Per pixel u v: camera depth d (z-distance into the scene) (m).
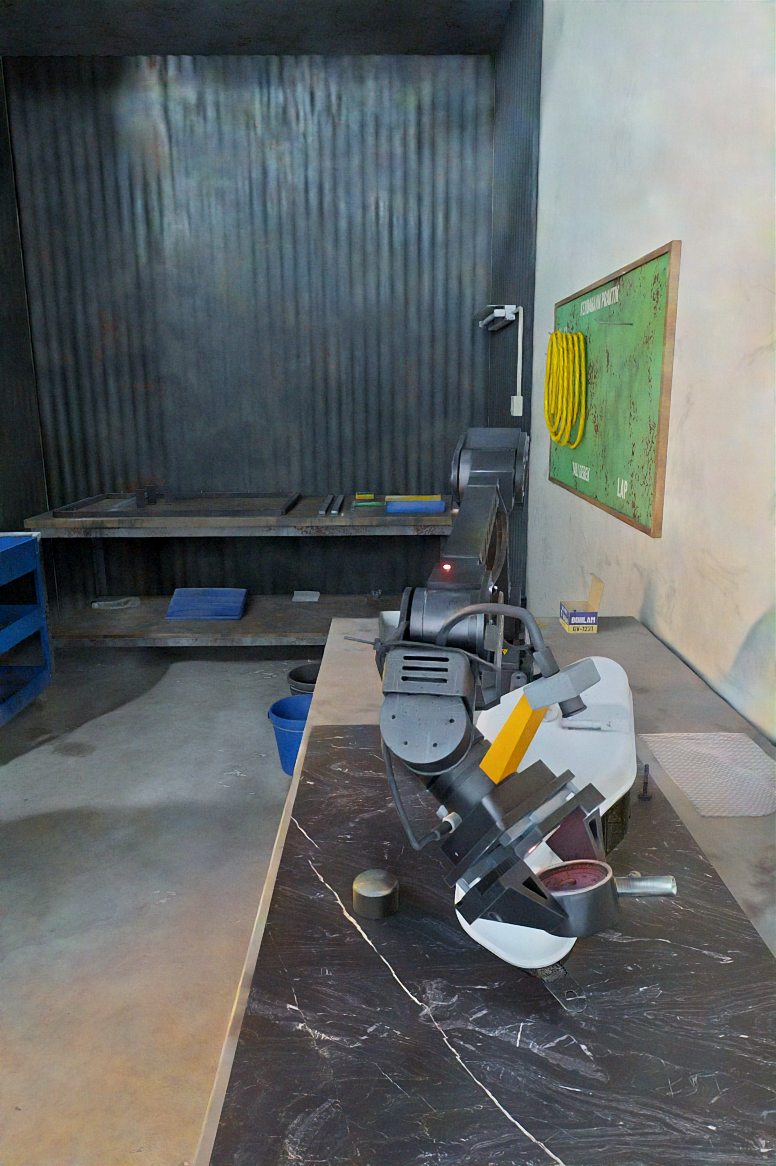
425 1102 0.603
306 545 4.899
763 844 0.945
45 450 4.751
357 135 4.381
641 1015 0.685
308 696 3.142
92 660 4.308
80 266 4.528
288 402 4.707
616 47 2.085
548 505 3.035
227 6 3.752
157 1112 1.596
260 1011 0.692
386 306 4.584
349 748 1.203
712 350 1.480
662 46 1.736
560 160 2.775
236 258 4.514
